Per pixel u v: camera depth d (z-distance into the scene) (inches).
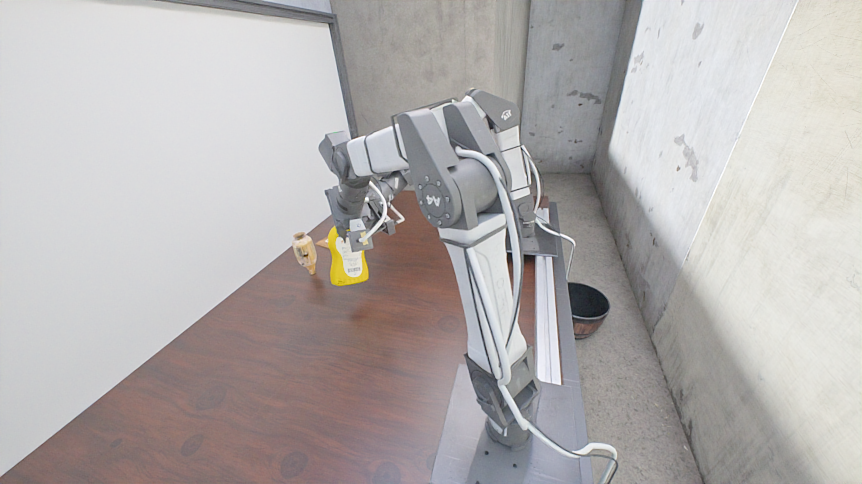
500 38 53.65
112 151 23.94
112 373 25.21
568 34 129.90
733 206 44.06
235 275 35.46
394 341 27.30
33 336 20.84
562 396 19.96
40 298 20.99
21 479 19.77
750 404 37.16
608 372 60.61
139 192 25.87
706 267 48.97
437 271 35.86
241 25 33.39
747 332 38.87
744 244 41.05
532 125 152.11
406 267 37.03
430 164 11.81
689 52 62.45
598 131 144.62
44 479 19.67
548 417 18.88
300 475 18.78
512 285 32.69
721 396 42.37
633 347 65.16
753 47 43.39
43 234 20.86
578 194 135.32
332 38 47.92
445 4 47.42
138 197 25.83
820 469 28.23
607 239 102.18
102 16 22.71
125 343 25.88
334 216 25.18
